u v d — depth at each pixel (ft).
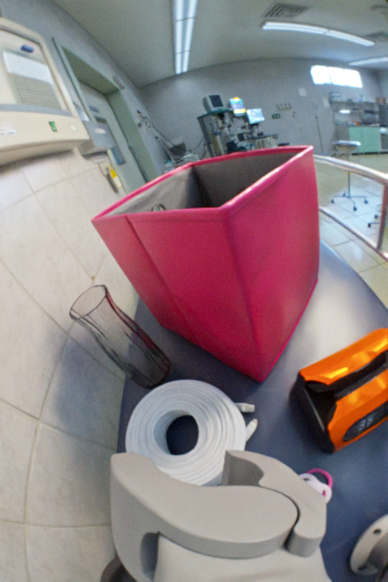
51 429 0.884
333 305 1.136
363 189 7.269
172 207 1.373
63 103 1.328
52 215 1.446
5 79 0.510
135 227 0.723
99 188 2.406
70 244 1.631
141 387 1.208
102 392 1.478
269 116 12.271
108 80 3.787
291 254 0.750
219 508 0.168
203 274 0.634
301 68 8.690
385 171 8.312
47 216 1.388
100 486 0.960
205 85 10.676
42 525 0.408
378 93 8.039
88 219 2.012
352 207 6.421
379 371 0.564
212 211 0.429
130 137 6.147
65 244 1.569
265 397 0.922
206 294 0.707
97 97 4.135
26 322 1.008
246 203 0.453
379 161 10.021
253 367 0.899
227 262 0.522
